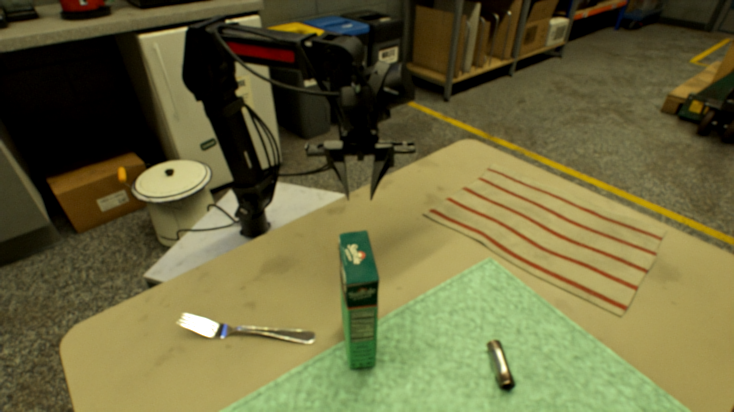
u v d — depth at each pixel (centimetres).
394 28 263.7
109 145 223.9
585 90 333.1
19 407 123.9
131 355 56.5
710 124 262.6
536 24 349.8
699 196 211.4
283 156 248.1
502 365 52.2
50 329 147.2
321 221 80.3
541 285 66.4
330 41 58.7
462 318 60.8
